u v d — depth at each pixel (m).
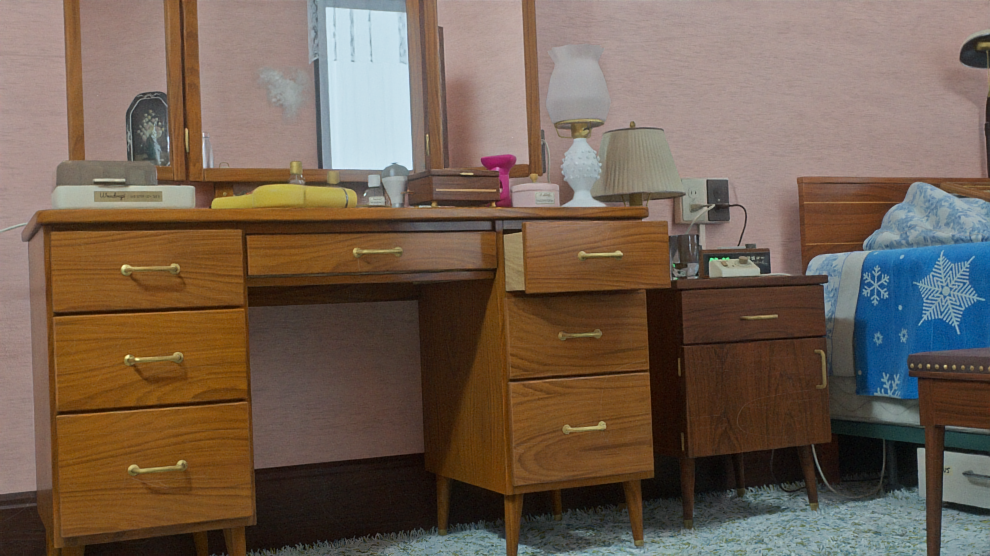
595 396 2.502
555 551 2.600
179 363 2.146
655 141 2.916
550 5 3.074
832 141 3.446
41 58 2.550
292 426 2.749
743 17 3.330
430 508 2.864
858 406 3.121
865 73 3.507
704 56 3.269
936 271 2.826
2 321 2.498
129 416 2.106
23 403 2.509
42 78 2.549
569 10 3.097
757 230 3.322
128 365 2.108
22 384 2.510
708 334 2.730
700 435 2.710
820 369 2.861
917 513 2.858
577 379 2.485
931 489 2.149
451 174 2.431
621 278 2.423
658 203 3.189
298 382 2.758
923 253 2.889
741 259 2.879
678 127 3.225
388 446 2.845
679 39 3.237
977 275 2.714
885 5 3.550
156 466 2.122
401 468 2.837
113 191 2.138
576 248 2.382
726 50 3.301
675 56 3.230
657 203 3.188
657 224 2.464
